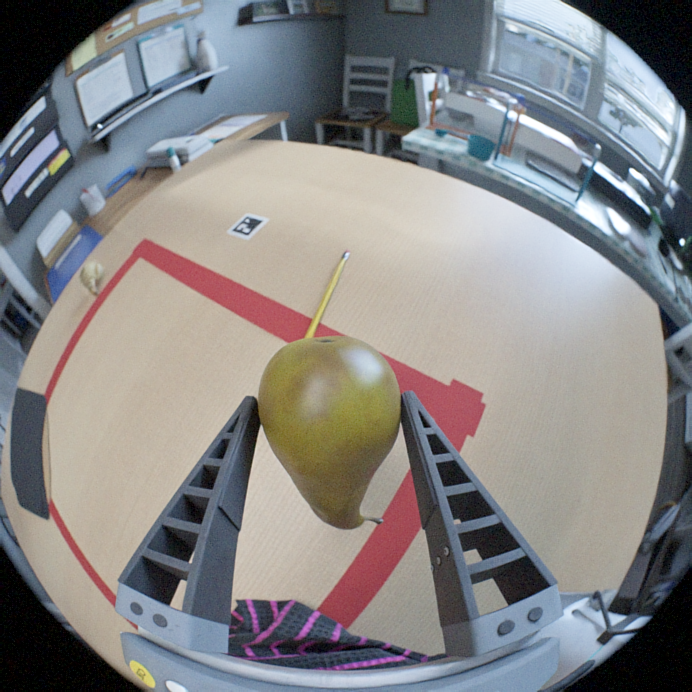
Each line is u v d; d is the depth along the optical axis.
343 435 0.092
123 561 0.175
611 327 0.309
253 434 0.109
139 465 0.240
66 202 0.514
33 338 1.318
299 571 0.200
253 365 0.296
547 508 0.212
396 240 0.376
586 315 0.319
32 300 0.508
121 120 0.464
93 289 0.343
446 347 0.301
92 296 0.363
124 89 0.413
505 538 0.057
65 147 0.334
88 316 0.341
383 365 0.109
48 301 0.606
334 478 0.102
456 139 0.679
